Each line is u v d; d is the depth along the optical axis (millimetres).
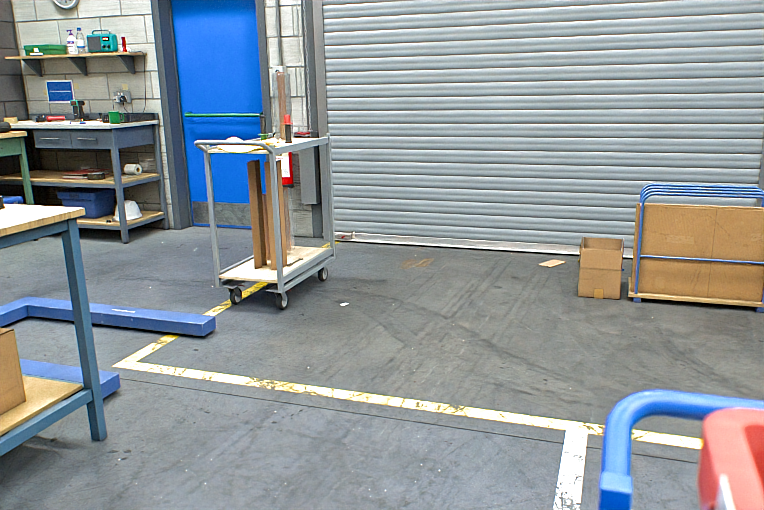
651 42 4321
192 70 5674
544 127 4664
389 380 2878
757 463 393
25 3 5866
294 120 5320
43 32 5882
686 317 3543
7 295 4166
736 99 4246
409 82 4891
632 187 4577
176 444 2405
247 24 5411
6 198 5427
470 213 4987
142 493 2121
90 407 2409
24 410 2209
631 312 3634
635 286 3771
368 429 2479
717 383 2785
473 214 4984
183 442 2417
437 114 4883
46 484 2180
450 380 2866
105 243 5477
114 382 2784
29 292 4217
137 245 5386
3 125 5257
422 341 3297
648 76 4375
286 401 2709
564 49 4498
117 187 5327
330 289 4147
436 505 2030
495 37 4621
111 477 2211
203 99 5709
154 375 2978
